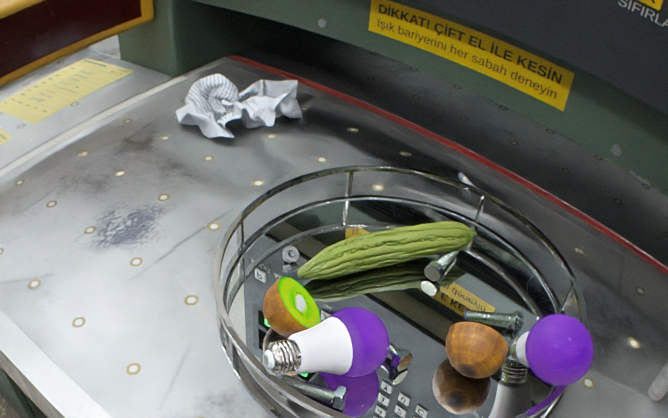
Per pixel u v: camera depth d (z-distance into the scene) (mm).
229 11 855
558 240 678
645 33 391
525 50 531
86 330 568
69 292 596
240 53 931
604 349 586
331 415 466
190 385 538
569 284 636
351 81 877
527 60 538
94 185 699
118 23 749
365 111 819
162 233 648
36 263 620
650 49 399
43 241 640
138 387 534
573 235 687
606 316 613
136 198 683
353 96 845
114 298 592
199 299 594
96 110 812
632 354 585
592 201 735
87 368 544
